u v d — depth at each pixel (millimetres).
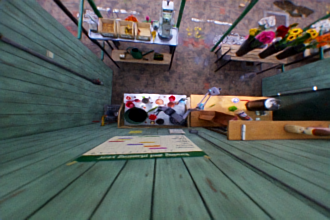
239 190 257
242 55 1838
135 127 1201
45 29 883
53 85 962
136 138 739
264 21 1310
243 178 304
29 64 781
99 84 1603
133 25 1307
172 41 1421
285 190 262
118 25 1280
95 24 1284
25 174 310
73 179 290
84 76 1337
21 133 747
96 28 1314
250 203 220
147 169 346
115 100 2164
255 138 748
